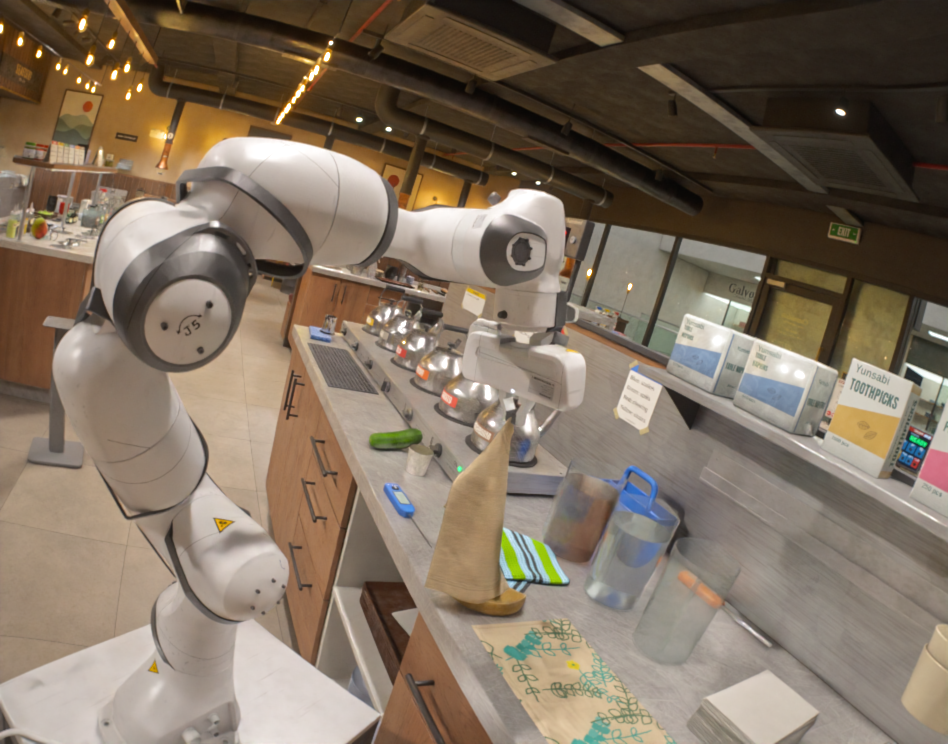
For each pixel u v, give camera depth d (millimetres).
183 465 483
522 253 656
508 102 4890
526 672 724
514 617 855
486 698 656
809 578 903
